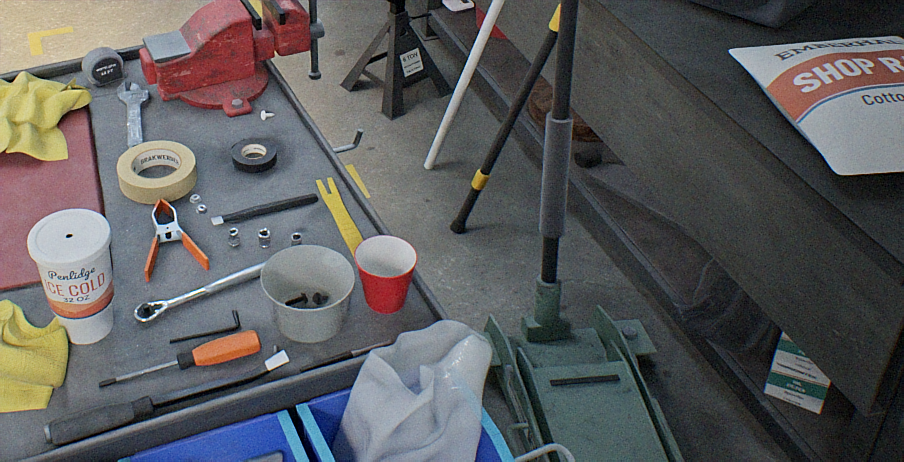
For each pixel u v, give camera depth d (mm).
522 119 3230
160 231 1635
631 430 2294
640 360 2631
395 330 1478
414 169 3252
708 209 2316
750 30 2364
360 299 1527
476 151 3309
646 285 2722
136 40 3948
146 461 1366
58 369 1446
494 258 2928
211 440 1383
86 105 1947
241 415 1393
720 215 2280
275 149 1789
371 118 3475
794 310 2124
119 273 1596
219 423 1388
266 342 1472
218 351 1433
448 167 3252
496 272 2885
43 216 1696
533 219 3047
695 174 2332
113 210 1712
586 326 2722
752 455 2417
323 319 1500
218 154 1816
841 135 1933
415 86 3611
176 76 1897
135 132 1862
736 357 2474
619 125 2590
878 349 1935
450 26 3680
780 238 2112
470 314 2768
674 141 2380
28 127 1835
